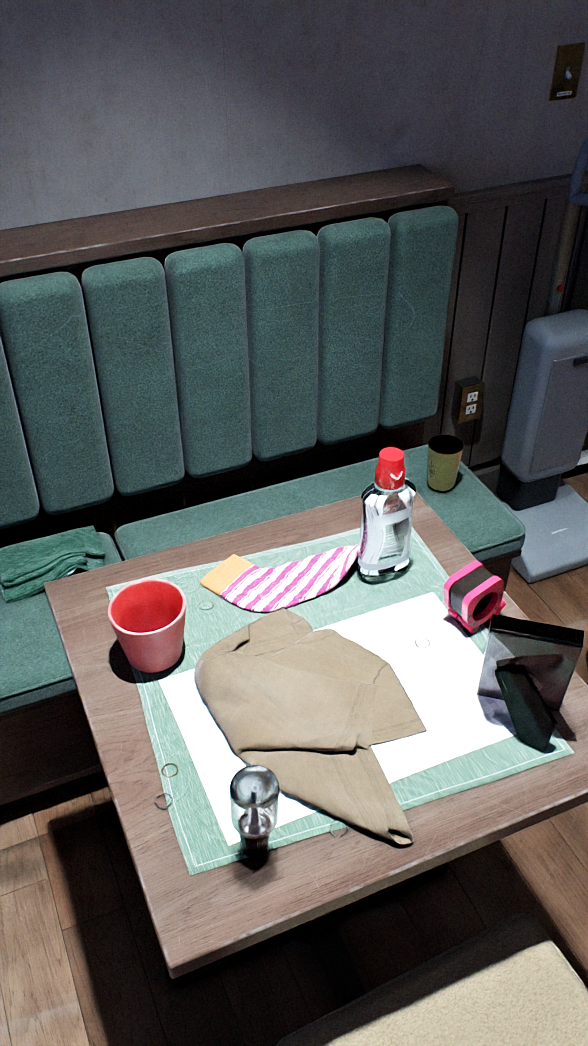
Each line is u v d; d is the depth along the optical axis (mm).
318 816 1108
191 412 1931
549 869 1860
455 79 1942
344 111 1885
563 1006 1216
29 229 1743
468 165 2079
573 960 1719
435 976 1246
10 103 1627
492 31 1912
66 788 2004
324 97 1851
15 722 1762
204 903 1026
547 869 1860
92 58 1637
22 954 1732
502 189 2126
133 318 1746
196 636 1337
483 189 2125
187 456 2011
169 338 1812
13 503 1883
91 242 1695
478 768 1160
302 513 1558
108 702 1246
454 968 1254
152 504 2120
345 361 2011
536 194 2186
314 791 1114
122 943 1747
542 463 2469
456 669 1285
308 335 1931
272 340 1902
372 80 1870
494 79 1979
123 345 1771
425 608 1378
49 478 1883
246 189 1900
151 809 1118
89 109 1685
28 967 1713
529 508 2626
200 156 1820
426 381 2142
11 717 1708
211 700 1219
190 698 1248
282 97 1816
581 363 2285
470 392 2445
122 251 1711
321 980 1693
